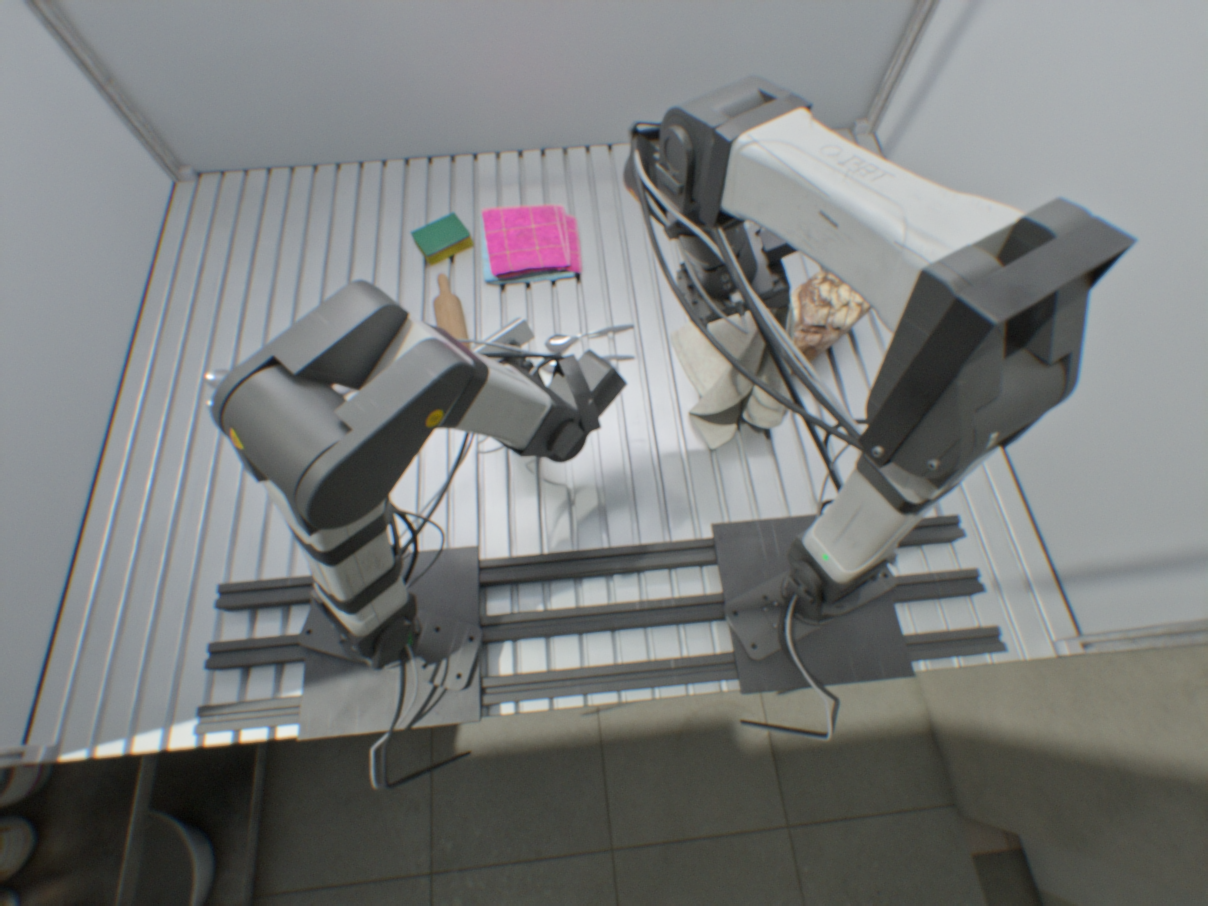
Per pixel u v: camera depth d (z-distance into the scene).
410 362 0.308
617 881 1.213
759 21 0.828
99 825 0.877
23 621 0.639
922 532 0.685
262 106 0.873
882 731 1.325
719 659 0.629
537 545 0.711
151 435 0.773
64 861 0.859
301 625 0.674
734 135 0.352
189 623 0.687
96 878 0.851
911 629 0.682
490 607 0.682
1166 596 0.566
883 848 1.235
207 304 0.858
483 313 0.850
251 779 1.189
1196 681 0.731
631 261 0.888
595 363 0.582
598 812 1.263
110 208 0.817
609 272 0.880
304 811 1.265
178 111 0.868
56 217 0.727
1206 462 0.519
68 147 0.755
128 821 0.879
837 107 0.966
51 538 0.681
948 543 0.720
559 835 1.246
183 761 1.203
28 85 0.704
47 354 0.698
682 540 0.682
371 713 0.603
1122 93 0.565
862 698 1.353
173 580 0.696
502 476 0.748
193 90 0.842
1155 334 0.554
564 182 0.955
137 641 0.668
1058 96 0.636
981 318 0.243
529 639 0.661
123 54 0.789
